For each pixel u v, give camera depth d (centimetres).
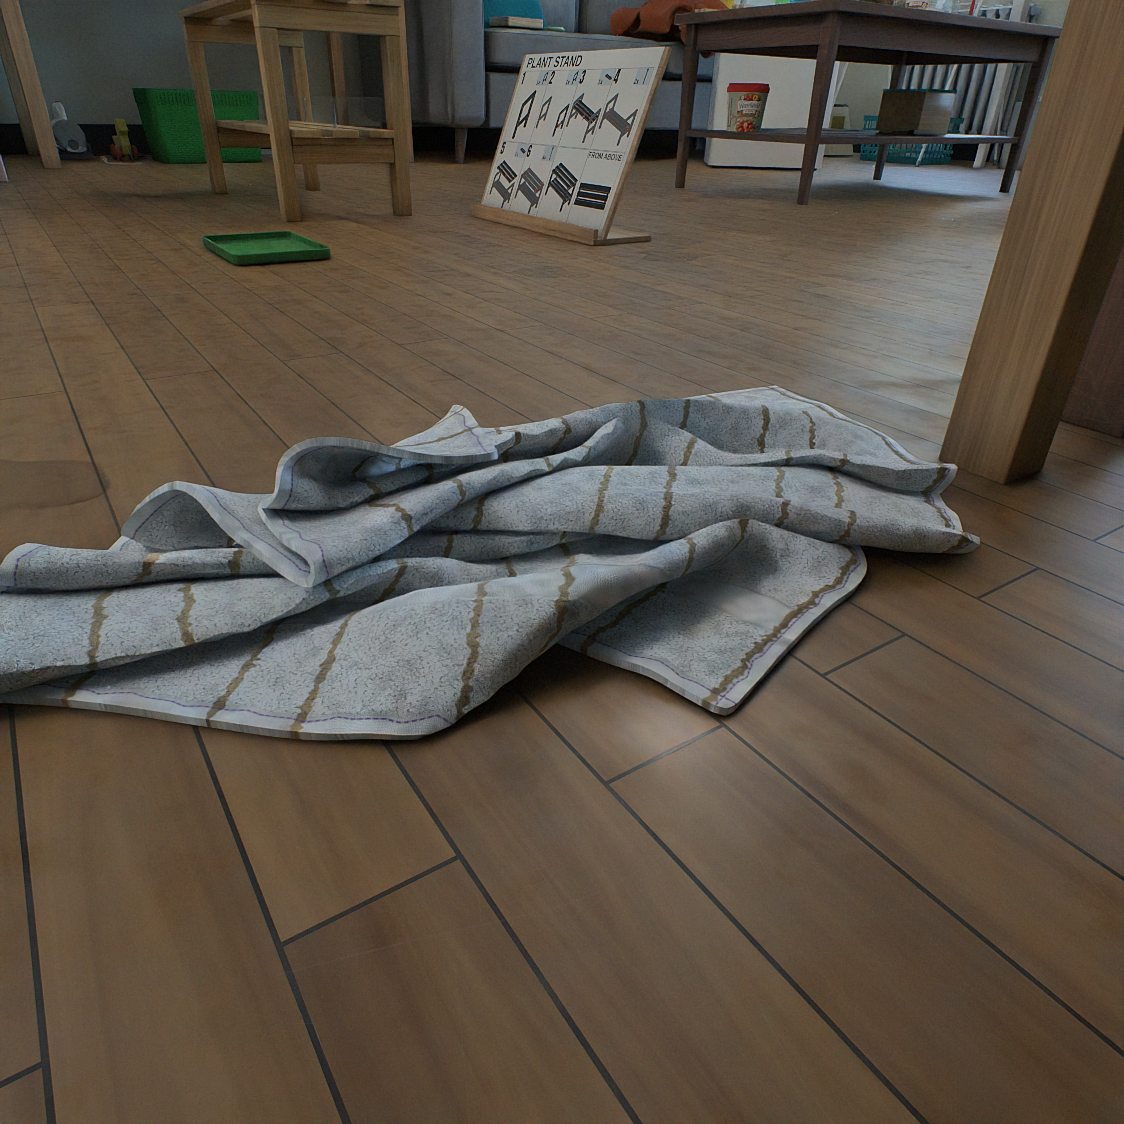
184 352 72.5
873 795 27.4
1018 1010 20.9
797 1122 18.5
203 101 179.8
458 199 190.6
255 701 30.3
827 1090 19.1
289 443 54.0
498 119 294.7
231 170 249.5
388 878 24.0
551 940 22.4
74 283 97.5
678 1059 19.7
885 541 40.3
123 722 29.7
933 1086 19.2
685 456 48.0
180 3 297.2
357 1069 19.3
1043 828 26.3
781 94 293.5
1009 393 48.6
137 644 31.3
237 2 142.5
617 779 27.8
